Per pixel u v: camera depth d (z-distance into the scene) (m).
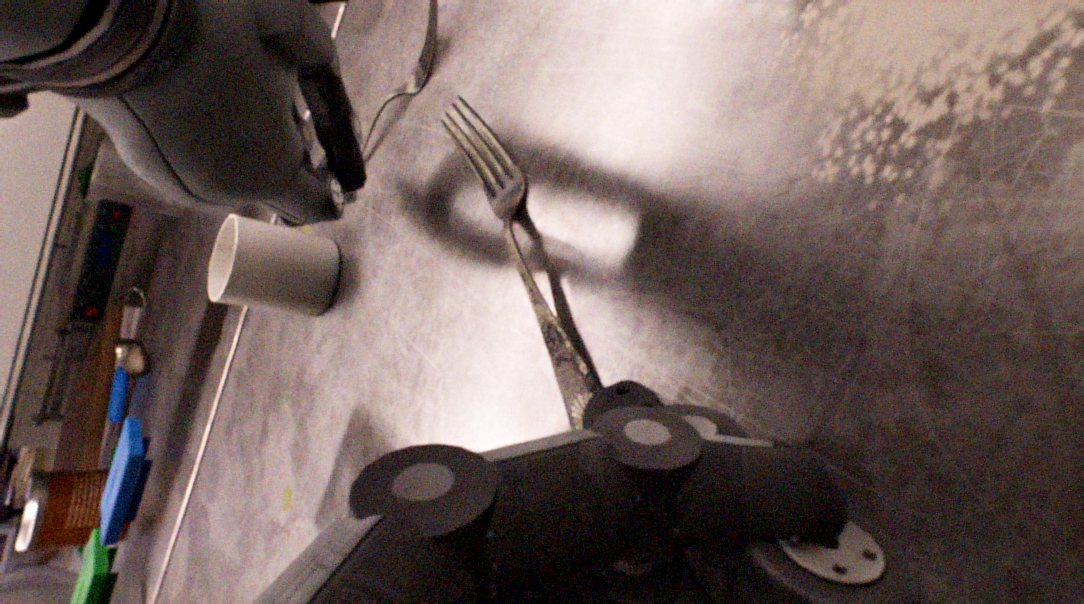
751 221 0.177
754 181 0.178
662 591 0.101
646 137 0.215
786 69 0.177
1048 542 0.115
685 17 0.211
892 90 0.152
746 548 0.089
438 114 0.341
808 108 0.169
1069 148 0.124
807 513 0.087
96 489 0.772
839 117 0.161
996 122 0.134
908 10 0.153
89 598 0.322
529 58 0.282
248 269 0.362
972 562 0.123
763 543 0.088
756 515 0.088
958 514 0.126
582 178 0.237
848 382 0.148
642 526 0.090
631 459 0.091
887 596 0.079
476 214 0.291
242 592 0.439
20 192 0.448
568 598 0.099
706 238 0.188
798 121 0.171
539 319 0.230
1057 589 0.113
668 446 0.095
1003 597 0.118
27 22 0.106
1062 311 0.120
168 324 0.876
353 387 0.359
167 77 0.155
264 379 0.490
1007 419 0.123
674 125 0.206
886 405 0.140
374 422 0.331
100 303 2.291
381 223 0.372
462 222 0.299
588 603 0.099
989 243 0.131
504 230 0.249
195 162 0.172
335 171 0.302
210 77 0.163
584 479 0.087
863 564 0.083
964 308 0.132
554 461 0.089
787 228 0.168
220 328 0.634
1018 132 0.131
